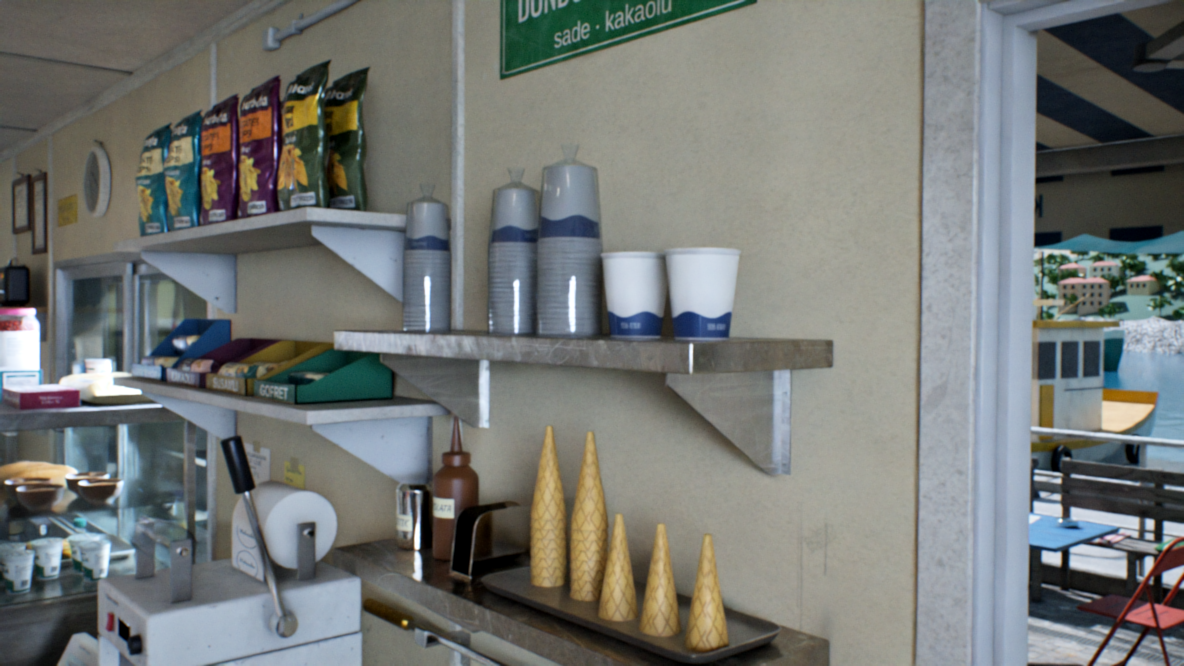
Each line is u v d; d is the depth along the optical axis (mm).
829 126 1053
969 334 926
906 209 984
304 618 1533
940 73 947
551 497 1244
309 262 2016
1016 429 946
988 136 924
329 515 1626
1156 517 5982
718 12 1167
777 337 1108
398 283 1627
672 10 1224
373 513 1819
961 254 932
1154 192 2972
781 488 1105
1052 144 3073
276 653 1505
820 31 1061
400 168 1736
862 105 1022
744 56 1141
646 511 1270
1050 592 6383
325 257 1961
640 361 958
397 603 1755
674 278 1013
